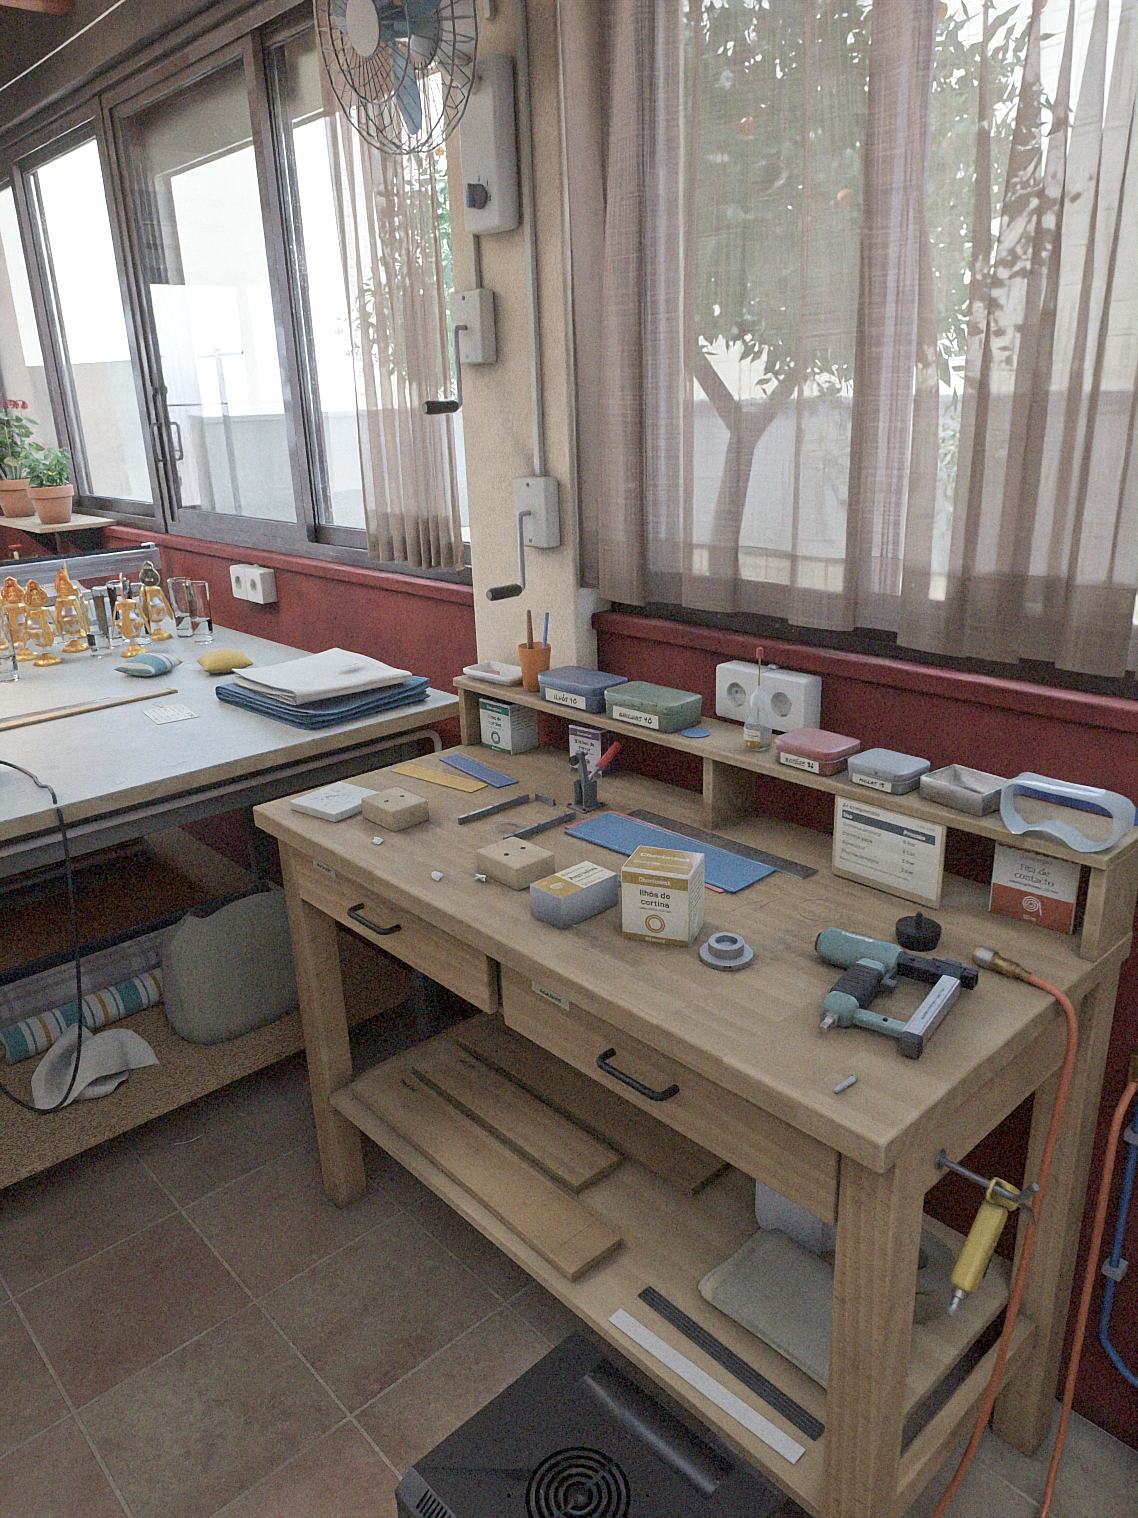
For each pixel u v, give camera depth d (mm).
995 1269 1525
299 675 2164
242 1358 1737
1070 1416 1589
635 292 1604
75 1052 2125
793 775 1476
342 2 1650
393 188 1989
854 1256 1064
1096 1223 1364
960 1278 1059
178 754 1887
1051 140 1139
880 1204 1021
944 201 1245
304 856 1771
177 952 2188
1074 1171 1367
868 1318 1071
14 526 3639
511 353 1861
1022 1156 1554
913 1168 1022
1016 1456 1534
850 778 1426
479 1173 1724
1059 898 1292
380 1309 1820
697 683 1797
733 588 1616
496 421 1934
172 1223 2028
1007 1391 1528
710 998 1189
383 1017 2672
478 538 2056
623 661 1916
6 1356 1757
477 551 2069
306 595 2712
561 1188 1710
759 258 1464
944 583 1349
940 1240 1515
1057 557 1241
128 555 3185
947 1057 1071
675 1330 1446
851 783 1425
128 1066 2174
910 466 1350
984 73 1183
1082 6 1115
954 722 1464
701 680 1788
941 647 1374
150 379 3170
